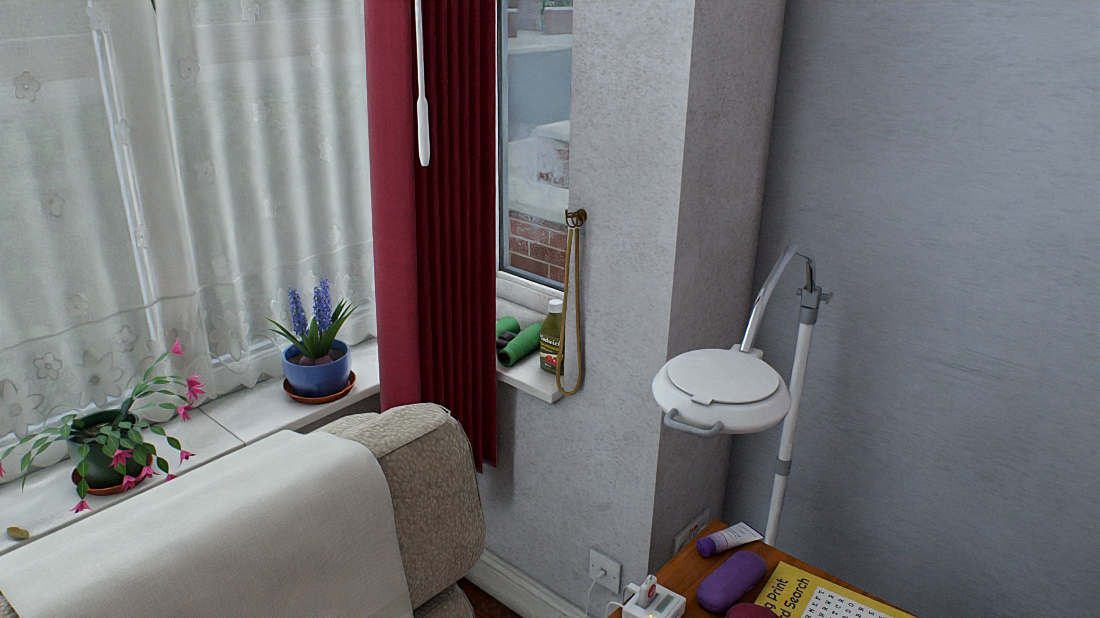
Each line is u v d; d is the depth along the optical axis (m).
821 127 1.483
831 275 1.560
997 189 1.308
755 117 1.487
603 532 1.751
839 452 1.666
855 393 1.601
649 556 1.679
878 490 1.629
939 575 1.590
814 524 1.763
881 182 1.438
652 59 1.308
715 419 0.953
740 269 1.621
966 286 1.391
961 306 1.407
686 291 1.468
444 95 1.420
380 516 0.765
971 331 1.408
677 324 1.478
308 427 1.641
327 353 1.638
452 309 1.630
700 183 1.396
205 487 0.733
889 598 1.686
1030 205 1.281
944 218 1.382
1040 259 1.295
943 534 1.559
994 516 1.477
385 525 0.774
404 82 1.341
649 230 1.419
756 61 1.430
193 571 0.632
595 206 1.487
